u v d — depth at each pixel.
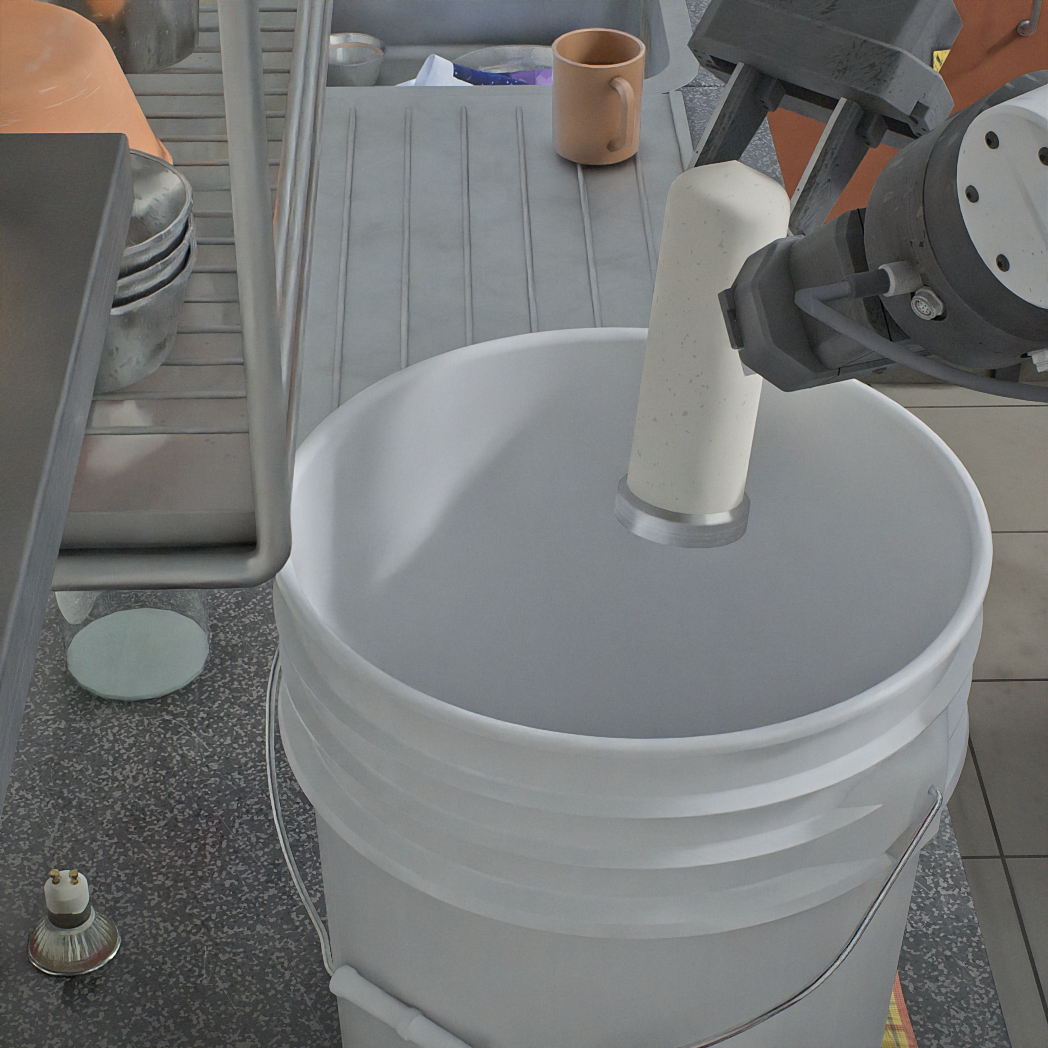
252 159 0.715
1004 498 3.127
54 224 0.594
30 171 0.617
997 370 3.325
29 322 0.555
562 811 0.899
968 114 0.791
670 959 0.957
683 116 2.128
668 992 0.970
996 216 0.728
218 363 0.838
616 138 2.024
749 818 0.916
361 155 2.074
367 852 0.967
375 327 1.836
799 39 1.031
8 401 0.527
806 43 1.029
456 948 0.981
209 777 1.413
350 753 0.963
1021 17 2.995
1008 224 0.724
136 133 0.925
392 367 1.788
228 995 1.271
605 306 1.864
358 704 0.939
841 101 1.027
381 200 2.006
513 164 2.062
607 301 1.870
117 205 0.614
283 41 1.154
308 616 0.939
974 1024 1.257
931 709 0.947
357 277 1.899
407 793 0.943
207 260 0.977
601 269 1.912
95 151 0.627
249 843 1.367
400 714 0.919
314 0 1.097
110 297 0.599
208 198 1.021
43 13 0.934
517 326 1.838
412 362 1.794
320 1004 1.266
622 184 2.033
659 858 0.916
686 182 1.017
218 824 1.380
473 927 0.967
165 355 0.829
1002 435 3.250
